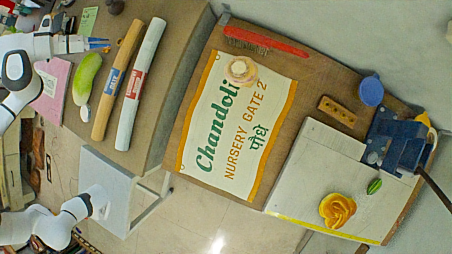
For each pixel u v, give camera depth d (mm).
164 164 603
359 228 579
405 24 243
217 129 582
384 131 505
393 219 573
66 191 1515
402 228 614
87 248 1525
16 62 198
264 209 575
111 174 694
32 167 1514
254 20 533
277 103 568
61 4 448
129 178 692
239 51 552
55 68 472
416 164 338
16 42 192
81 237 1592
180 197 1449
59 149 1450
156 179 1437
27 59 224
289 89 561
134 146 516
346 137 540
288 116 573
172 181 1434
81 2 454
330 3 309
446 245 373
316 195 565
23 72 217
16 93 223
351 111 565
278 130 576
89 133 517
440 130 556
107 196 704
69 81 494
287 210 573
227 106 571
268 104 569
